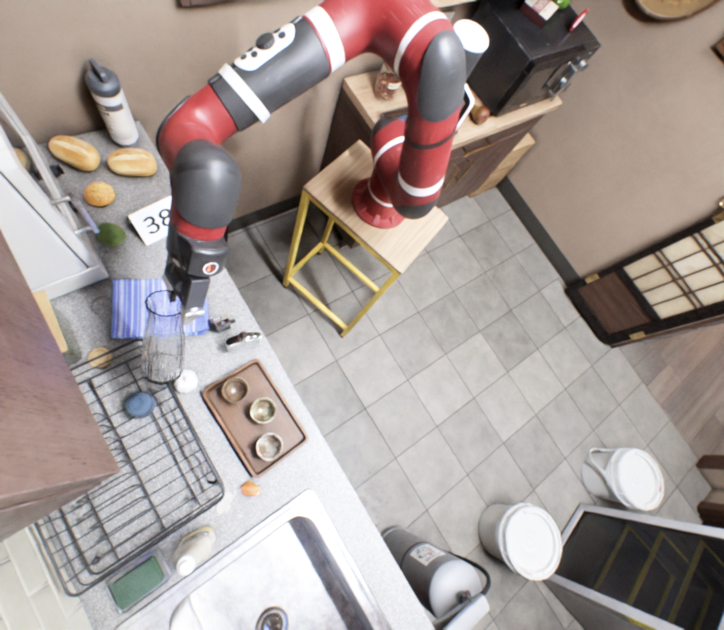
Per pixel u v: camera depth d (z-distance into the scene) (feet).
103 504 2.830
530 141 7.665
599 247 7.690
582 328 8.452
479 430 7.018
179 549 2.493
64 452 1.014
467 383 7.252
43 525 2.663
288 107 4.914
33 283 2.821
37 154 3.067
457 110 2.151
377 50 2.026
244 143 5.051
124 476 2.918
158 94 3.768
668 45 5.516
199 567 2.861
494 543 5.987
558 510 6.954
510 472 6.927
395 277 4.332
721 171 5.663
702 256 6.157
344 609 3.522
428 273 7.788
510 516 5.819
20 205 2.182
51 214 2.367
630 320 7.617
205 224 1.805
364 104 4.921
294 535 3.597
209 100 1.923
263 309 6.615
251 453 3.189
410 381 6.945
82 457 1.102
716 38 5.102
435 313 7.538
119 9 2.967
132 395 2.933
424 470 6.511
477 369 7.405
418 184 2.688
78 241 2.703
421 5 1.829
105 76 3.038
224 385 3.167
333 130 5.730
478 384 7.310
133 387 3.120
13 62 2.891
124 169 3.538
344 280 7.215
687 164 5.951
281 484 3.196
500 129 5.611
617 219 7.167
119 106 3.293
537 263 8.688
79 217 3.420
